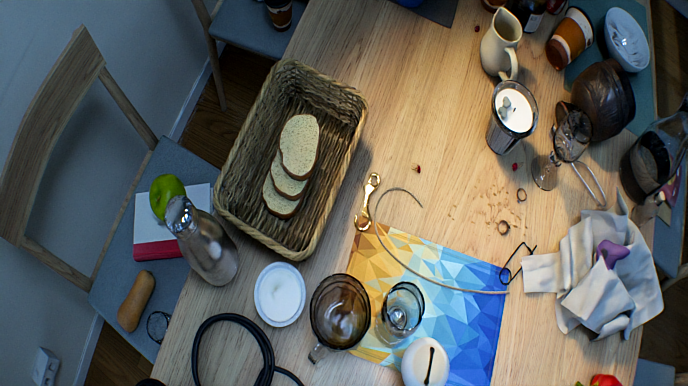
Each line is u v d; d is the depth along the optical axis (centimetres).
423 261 71.2
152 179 107.5
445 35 84.8
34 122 72.2
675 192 100.5
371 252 71.7
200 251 57.1
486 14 86.7
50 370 106.4
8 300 88.6
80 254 120.7
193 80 161.4
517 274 70.5
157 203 94.0
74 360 127.2
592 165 76.5
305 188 71.6
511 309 68.8
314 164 70.6
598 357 65.6
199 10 117.6
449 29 85.3
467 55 83.4
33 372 102.8
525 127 69.4
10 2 67.0
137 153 139.3
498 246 72.0
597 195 74.6
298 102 79.7
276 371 66.4
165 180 94.1
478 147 77.5
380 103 80.1
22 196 72.7
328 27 85.4
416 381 56.8
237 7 123.5
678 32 184.4
